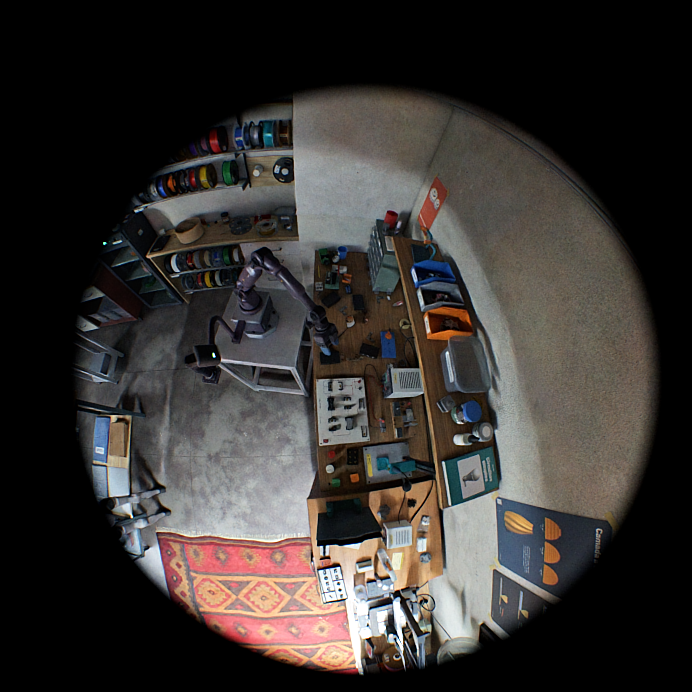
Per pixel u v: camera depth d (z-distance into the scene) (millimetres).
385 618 800
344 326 1233
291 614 1253
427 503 971
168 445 1511
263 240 1433
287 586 1358
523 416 537
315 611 1312
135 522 928
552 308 419
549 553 365
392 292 1388
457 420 620
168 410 1603
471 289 736
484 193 552
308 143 674
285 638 1133
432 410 644
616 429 267
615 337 268
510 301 559
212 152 768
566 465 382
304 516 1617
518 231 469
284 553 1465
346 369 1155
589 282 306
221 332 1072
